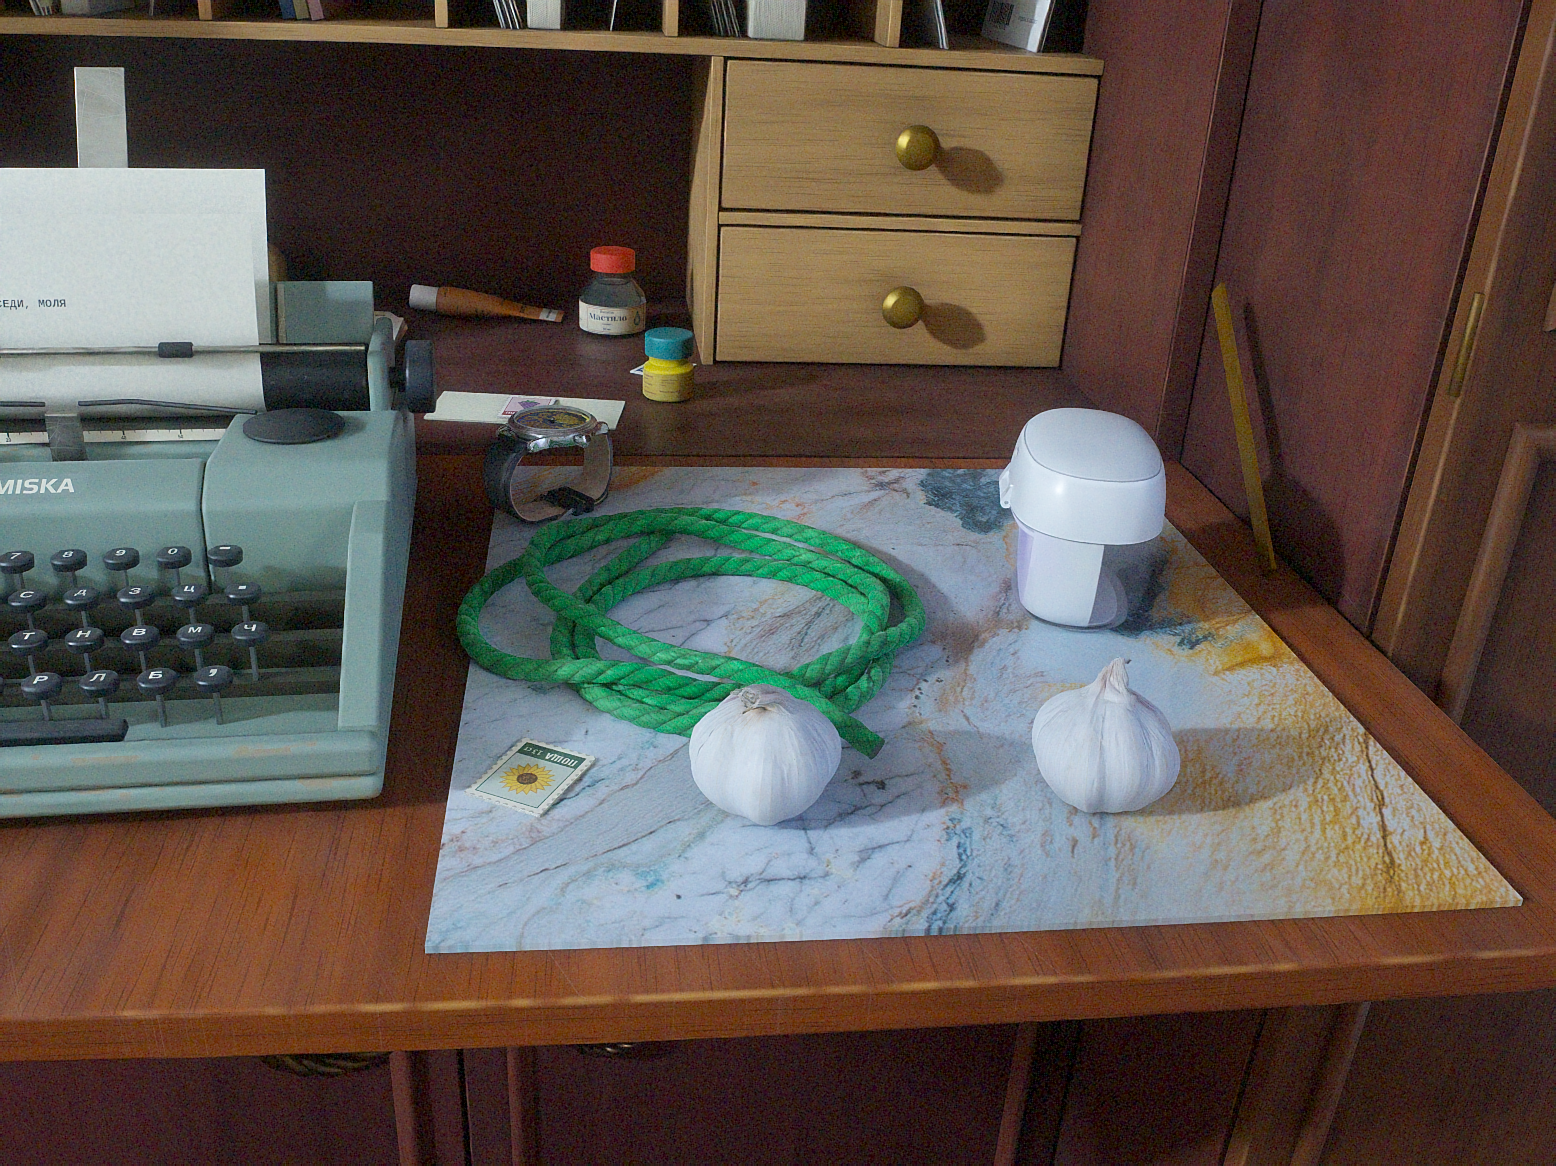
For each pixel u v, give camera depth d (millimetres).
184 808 448
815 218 924
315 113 1031
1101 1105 969
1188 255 780
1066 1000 412
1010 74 899
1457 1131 770
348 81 1025
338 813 463
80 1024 372
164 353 584
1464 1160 783
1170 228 802
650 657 549
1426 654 621
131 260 579
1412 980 427
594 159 1072
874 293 952
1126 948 422
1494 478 585
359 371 613
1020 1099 1023
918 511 728
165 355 585
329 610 533
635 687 527
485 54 1028
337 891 426
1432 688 630
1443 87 569
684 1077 979
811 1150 1028
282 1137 960
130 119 1016
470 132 1051
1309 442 684
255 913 414
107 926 404
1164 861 459
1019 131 916
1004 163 924
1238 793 498
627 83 1050
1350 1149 765
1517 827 492
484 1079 958
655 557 657
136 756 436
